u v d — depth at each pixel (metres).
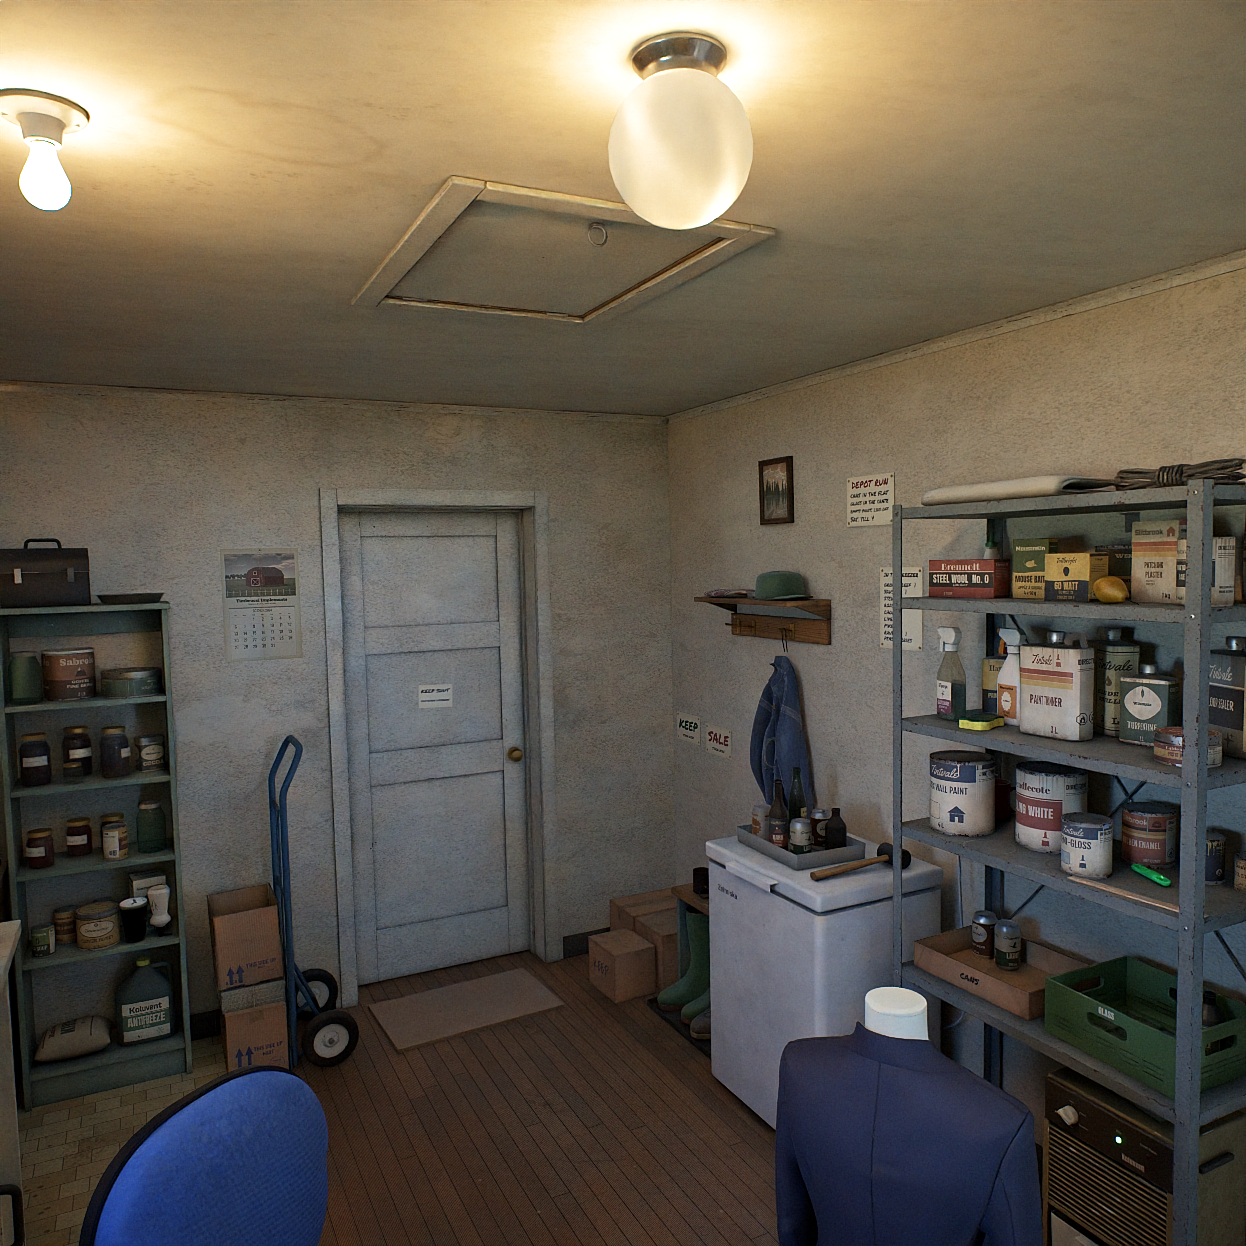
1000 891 2.844
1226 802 2.260
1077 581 2.236
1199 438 2.274
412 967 4.256
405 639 4.164
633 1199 2.746
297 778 3.847
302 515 3.801
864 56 1.276
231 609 3.697
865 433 3.304
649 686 4.543
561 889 4.394
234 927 3.406
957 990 2.543
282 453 3.756
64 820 3.489
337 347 2.926
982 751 2.912
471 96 1.364
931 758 2.605
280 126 1.445
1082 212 1.884
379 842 4.172
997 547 2.788
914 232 1.982
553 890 4.358
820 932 2.752
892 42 1.243
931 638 3.077
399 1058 3.554
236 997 3.420
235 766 3.740
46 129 1.359
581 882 4.438
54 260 2.050
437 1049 3.614
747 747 4.050
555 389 3.723
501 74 1.304
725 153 1.209
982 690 2.712
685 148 1.192
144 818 3.606
